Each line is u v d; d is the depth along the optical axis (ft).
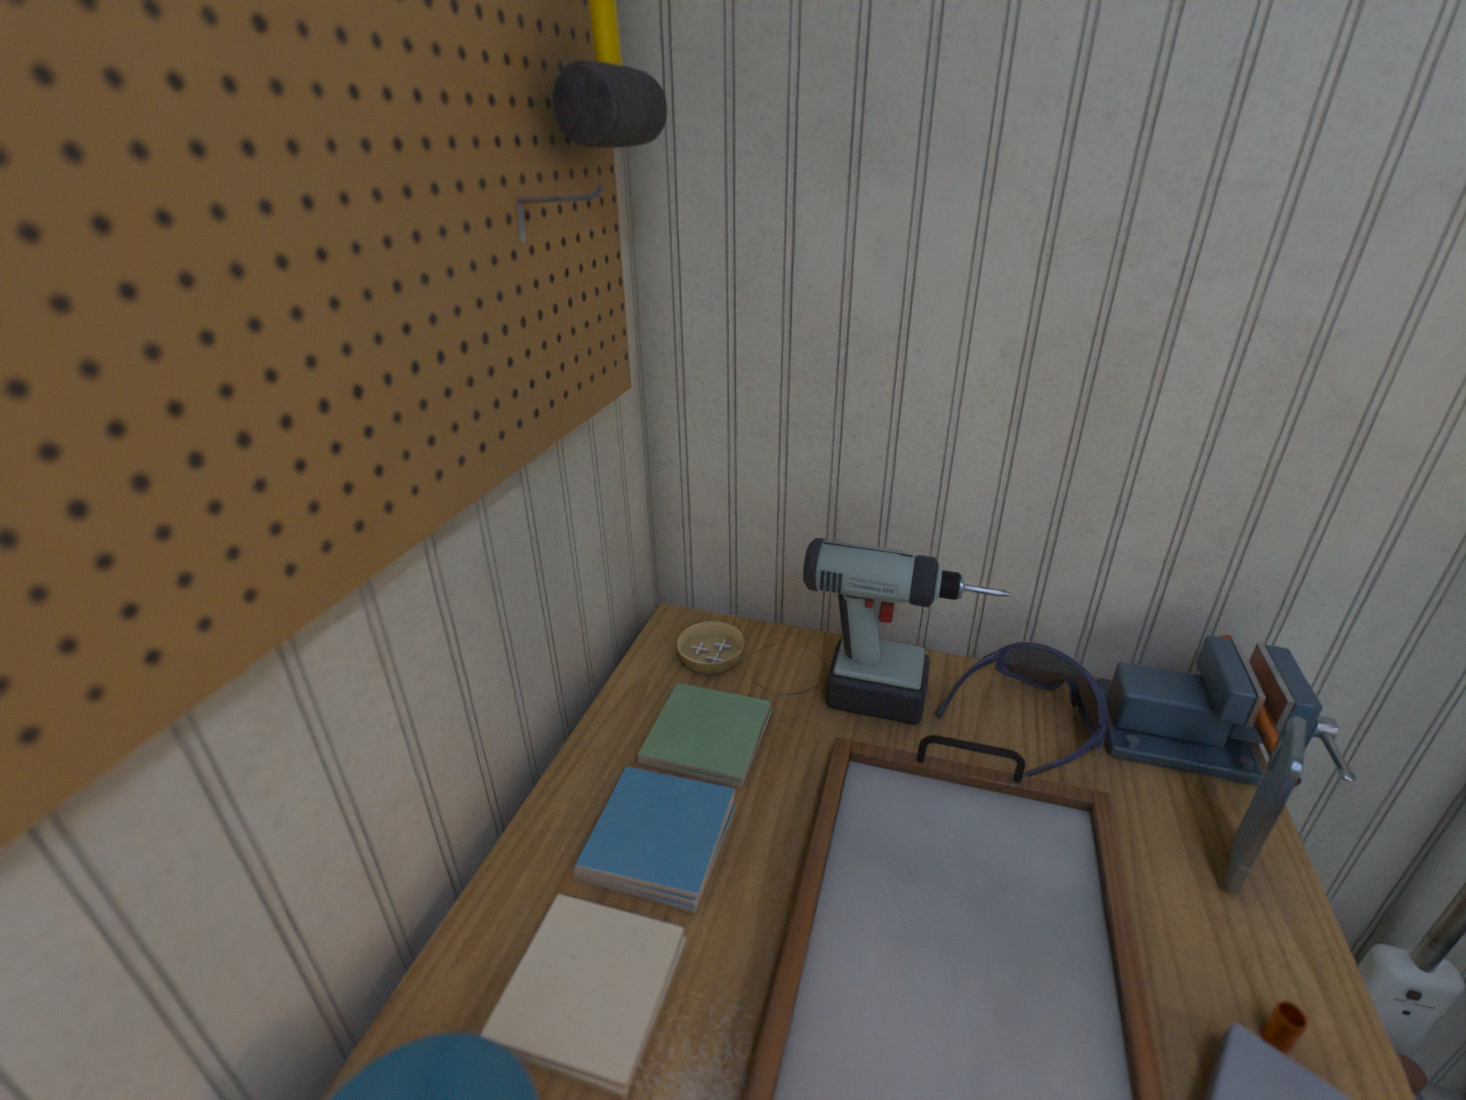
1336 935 1.873
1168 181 2.088
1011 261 2.295
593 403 2.307
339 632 1.506
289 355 1.224
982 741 2.445
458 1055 1.296
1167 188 2.097
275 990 1.472
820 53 2.165
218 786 1.284
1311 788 2.904
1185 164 2.059
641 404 2.837
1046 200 2.191
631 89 1.765
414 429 1.541
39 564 0.919
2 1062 1.007
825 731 2.474
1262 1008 1.713
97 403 0.957
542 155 1.848
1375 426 2.243
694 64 2.267
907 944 1.792
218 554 1.151
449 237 1.561
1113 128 2.063
